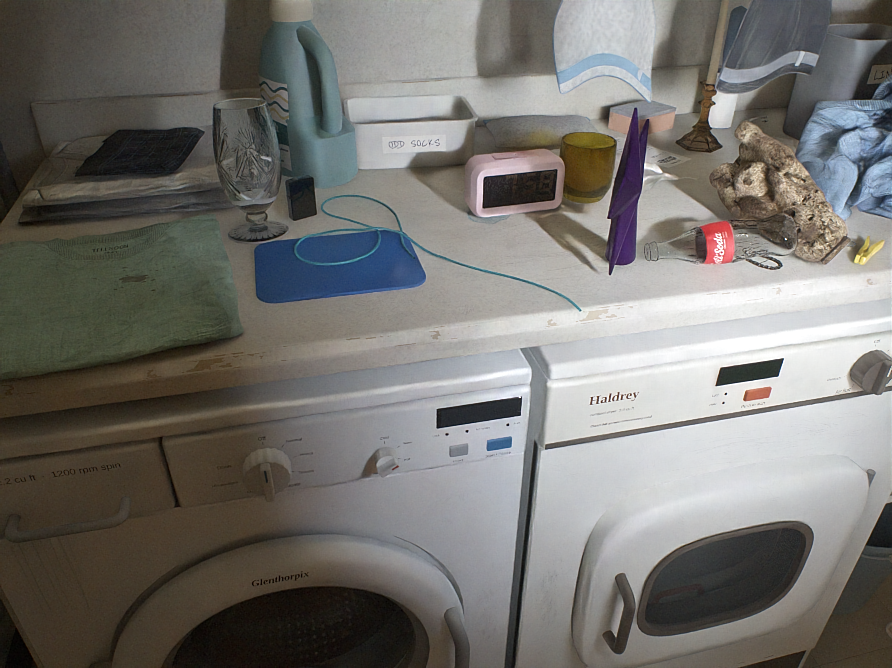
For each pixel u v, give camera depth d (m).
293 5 0.978
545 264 0.864
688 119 1.383
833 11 1.392
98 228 0.944
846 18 1.407
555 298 0.796
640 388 0.827
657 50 1.350
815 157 1.068
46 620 0.807
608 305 0.785
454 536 0.896
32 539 0.691
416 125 1.103
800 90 1.251
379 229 0.945
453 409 0.774
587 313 0.778
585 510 0.930
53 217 0.952
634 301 0.792
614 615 1.013
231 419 0.716
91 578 0.789
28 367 0.645
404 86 1.254
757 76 1.083
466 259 0.874
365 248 0.889
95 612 0.818
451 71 1.280
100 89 1.158
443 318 0.758
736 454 0.944
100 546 0.767
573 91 1.334
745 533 0.978
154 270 0.812
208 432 0.721
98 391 0.677
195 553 0.806
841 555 1.085
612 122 1.313
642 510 0.913
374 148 1.113
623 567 0.954
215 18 1.143
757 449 0.949
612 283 0.826
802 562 1.057
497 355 0.798
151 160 1.004
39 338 0.677
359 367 0.734
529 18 1.262
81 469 0.702
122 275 0.808
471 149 1.143
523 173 0.955
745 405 0.888
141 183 0.962
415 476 0.823
